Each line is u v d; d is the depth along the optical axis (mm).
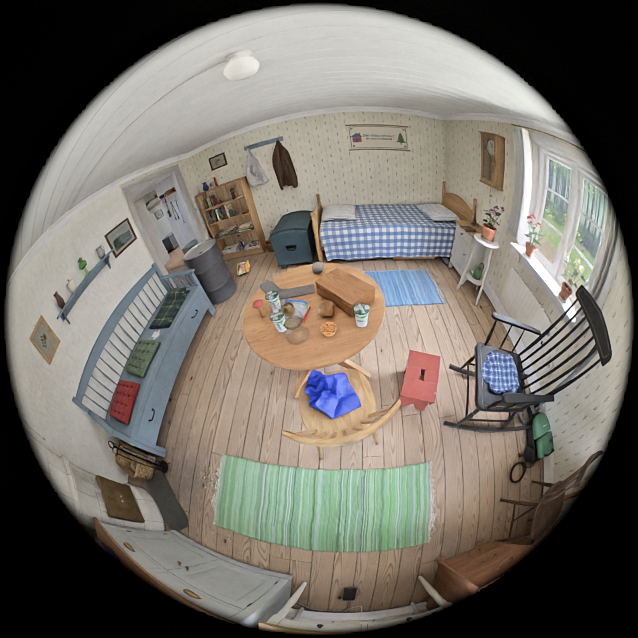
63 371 629
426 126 1704
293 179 2540
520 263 1229
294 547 728
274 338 1023
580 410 362
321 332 1003
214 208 2893
